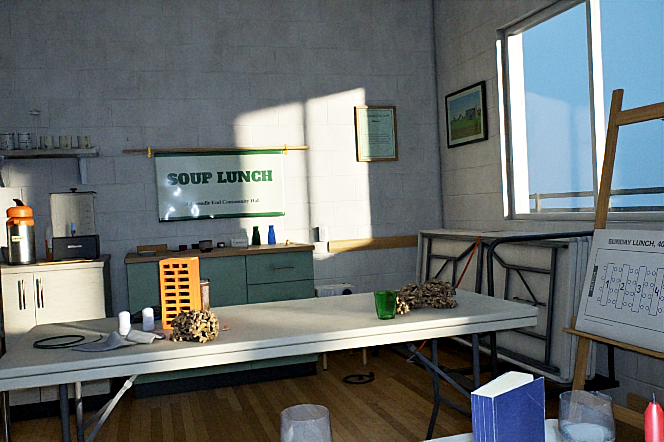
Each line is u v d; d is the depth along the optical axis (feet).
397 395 11.806
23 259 11.724
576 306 10.059
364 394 11.973
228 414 11.199
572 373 10.045
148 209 14.069
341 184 15.440
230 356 6.155
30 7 13.314
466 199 15.002
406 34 15.935
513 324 7.121
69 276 11.460
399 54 15.881
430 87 16.148
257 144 14.803
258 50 14.794
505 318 7.076
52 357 5.921
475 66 14.258
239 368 12.833
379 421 10.440
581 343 8.188
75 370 5.740
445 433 9.749
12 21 13.212
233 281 12.783
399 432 9.892
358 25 15.543
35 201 13.371
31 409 11.495
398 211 15.904
